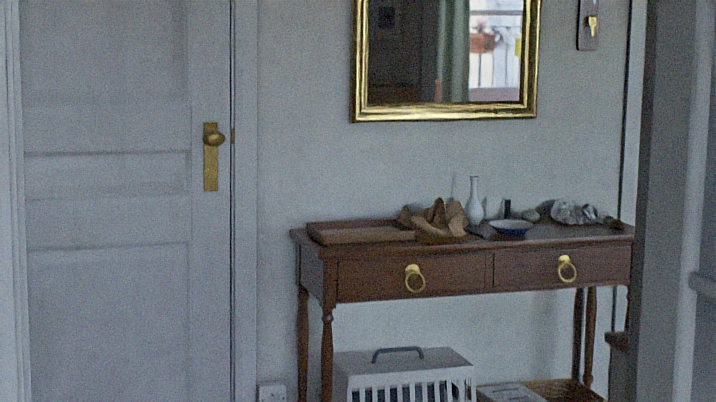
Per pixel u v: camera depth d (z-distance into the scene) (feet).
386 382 12.180
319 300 11.843
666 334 6.353
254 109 12.211
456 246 11.980
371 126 12.642
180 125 12.086
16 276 5.652
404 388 13.080
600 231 12.626
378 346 13.079
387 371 12.229
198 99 12.092
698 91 6.025
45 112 11.700
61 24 11.617
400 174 12.821
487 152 13.058
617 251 12.556
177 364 12.507
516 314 13.480
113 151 11.951
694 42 6.013
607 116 13.388
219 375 12.634
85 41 11.706
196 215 12.283
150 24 11.852
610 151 13.470
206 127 12.148
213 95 12.128
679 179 6.184
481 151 13.036
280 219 12.534
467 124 12.939
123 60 11.837
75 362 12.200
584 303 13.698
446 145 12.912
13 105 5.520
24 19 11.527
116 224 12.072
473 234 12.354
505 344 13.504
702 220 6.113
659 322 6.415
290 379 12.859
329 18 12.325
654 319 6.462
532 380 13.675
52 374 12.156
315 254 11.689
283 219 12.543
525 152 13.183
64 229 11.937
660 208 6.367
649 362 6.526
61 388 12.205
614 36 13.250
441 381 13.176
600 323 13.799
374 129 12.657
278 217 12.525
